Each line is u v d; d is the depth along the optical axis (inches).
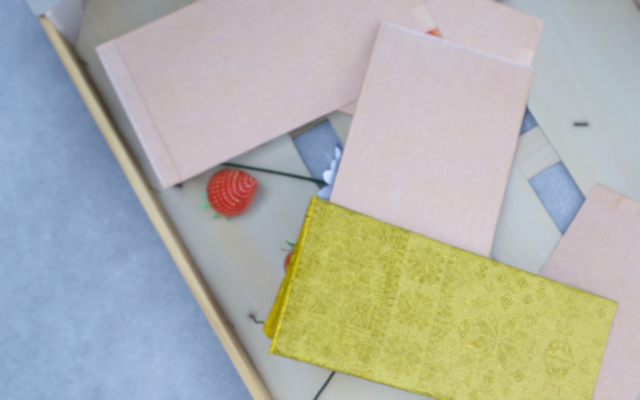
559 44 56.23
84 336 55.78
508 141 55.08
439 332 52.15
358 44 55.58
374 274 52.16
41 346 55.80
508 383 52.21
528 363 52.46
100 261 56.13
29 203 56.56
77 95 57.06
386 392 54.76
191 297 55.79
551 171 55.84
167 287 55.89
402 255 52.45
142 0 57.18
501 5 56.23
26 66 57.31
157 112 54.73
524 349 52.52
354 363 51.51
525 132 56.08
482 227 53.95
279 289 51.87
